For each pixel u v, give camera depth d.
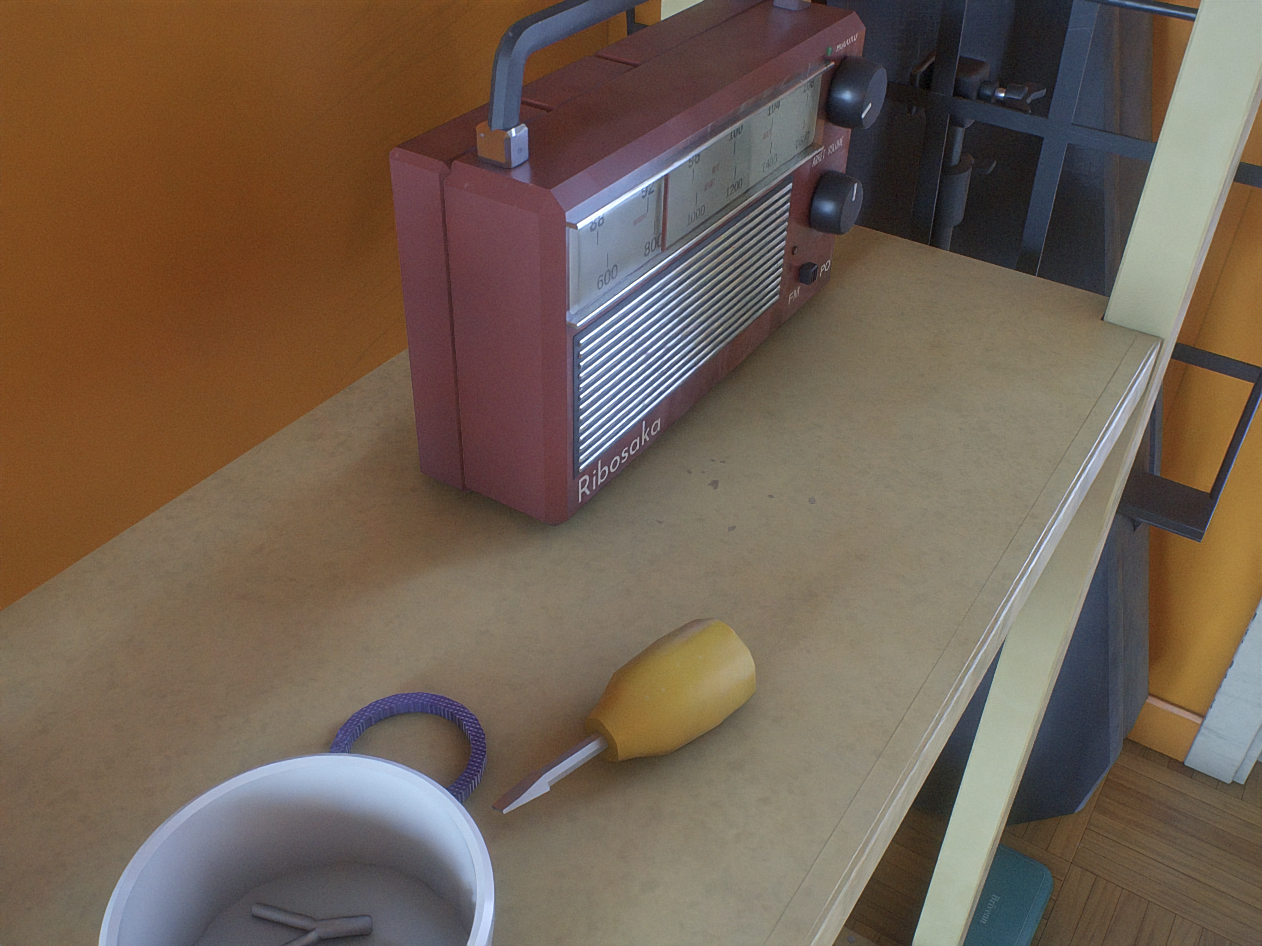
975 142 0.922
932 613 0.432
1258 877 1.218
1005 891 1.146
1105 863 1.226
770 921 0.334
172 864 0.301
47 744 0.375
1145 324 0.591
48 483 0.512
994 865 1.168
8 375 0.477
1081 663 1.061
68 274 0.484
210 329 0.558
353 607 0.427
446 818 0.308
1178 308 0.580
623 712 0.361
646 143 0.412
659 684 0.364
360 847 0.335
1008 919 1.122
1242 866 1.228
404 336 0.683
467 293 0.412
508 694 0.397
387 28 0.586
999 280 0.632
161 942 0.301
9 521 0.502
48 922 0.328
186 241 0.528
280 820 0.323
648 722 0.360
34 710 0.386
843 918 0.360
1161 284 0.577
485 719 0.388
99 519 0.542
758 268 0.523
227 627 0.417
